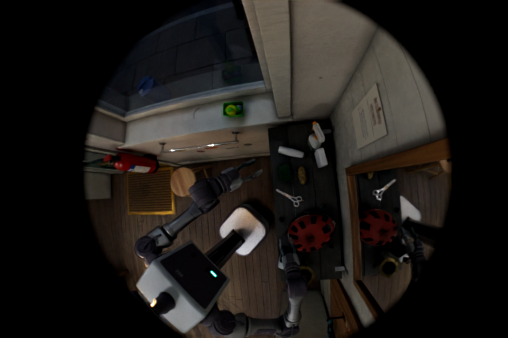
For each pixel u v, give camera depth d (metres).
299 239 0.786
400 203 0.346
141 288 0.545
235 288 1.855
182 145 1.258
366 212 0.535
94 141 0.884
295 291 0.559
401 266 0.334
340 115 0.743
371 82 0.433
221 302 1.865
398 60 0.295
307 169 0.914
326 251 0.865
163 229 0.672
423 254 0.259
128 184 2.182
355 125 0.584
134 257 2.092
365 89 0.476
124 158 1.117
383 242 0.426
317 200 0.894
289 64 0.462
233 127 0.892
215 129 0.905
